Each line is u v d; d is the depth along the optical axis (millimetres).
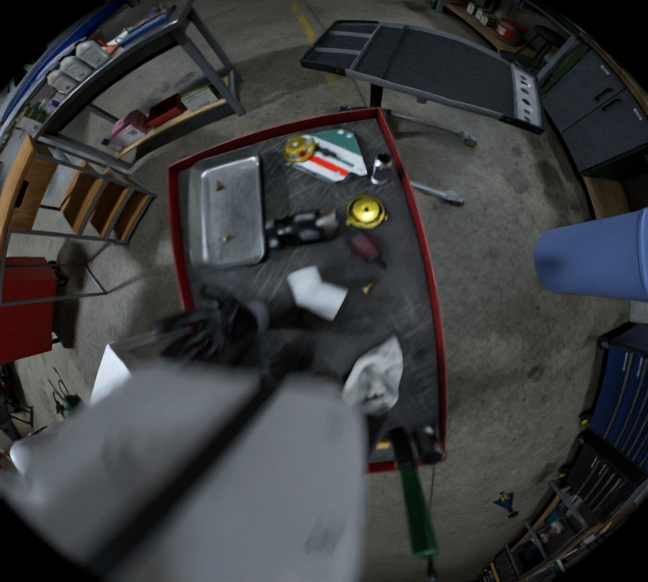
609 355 884
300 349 135
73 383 1746
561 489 973
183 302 400
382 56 440
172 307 1399
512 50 705
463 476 1275
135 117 960
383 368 393
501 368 1180
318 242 390
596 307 1033
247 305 356
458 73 416
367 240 346
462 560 1416
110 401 56
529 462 1192
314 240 356
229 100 1022
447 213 1144
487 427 1221
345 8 955
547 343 1122
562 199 1009
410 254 374
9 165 2011
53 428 2198
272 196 392
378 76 435
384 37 422
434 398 391
